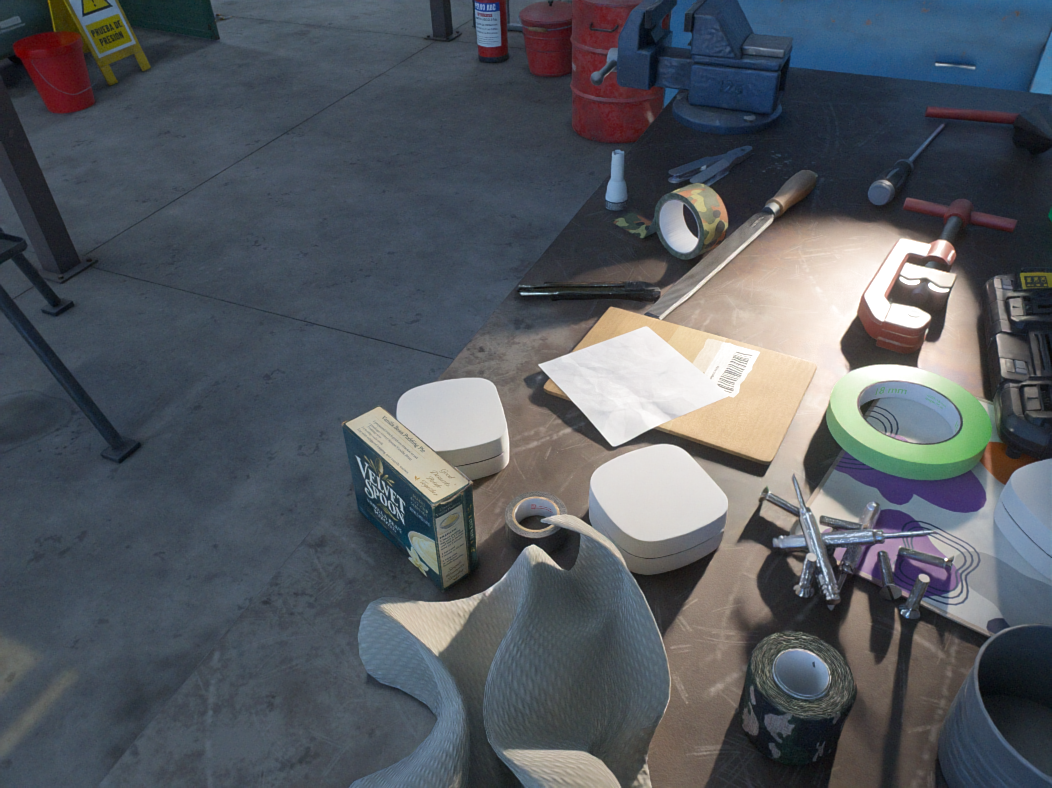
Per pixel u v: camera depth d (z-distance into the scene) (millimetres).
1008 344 729
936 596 566
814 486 653
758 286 876
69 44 3619
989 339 755
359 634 524
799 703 458
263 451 1998
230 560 1742
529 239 2753
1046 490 587
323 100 3800
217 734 508
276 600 584
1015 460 663
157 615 1641
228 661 547
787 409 716
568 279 898
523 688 473
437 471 554
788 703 458
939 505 629
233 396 2163
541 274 908
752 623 558
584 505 644
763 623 557
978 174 1063
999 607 558
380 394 2151
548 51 3855
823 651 483
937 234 949
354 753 496
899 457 644
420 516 549
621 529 575
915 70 2469
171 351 2325
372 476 585
